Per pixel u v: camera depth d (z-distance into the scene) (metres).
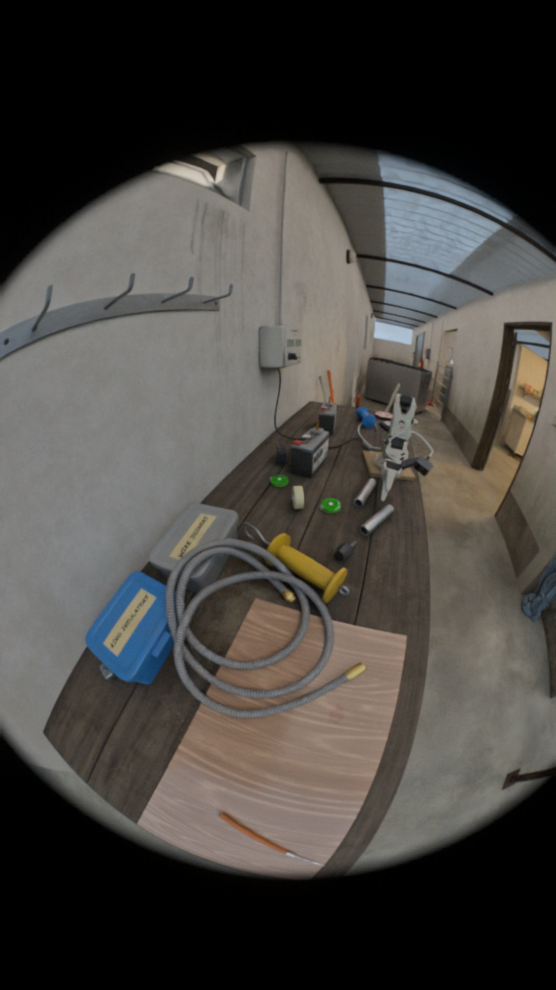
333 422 0.925
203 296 0.361
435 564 1.508
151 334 0.302
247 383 0.686
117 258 0.133
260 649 0.338
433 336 4.834
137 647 0.253
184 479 0.536
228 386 0.598
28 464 0.169
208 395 0.532
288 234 0.495
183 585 0.320
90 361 0.215
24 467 0.163
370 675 0.301
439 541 1.677
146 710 0.227
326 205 0.580
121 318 0.225
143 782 0.116
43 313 0.075
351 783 0.159
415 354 8.281
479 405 2.441
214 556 0.396
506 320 1.287
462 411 3.101
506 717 0.561
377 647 0.337
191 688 0.248
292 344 0.701
